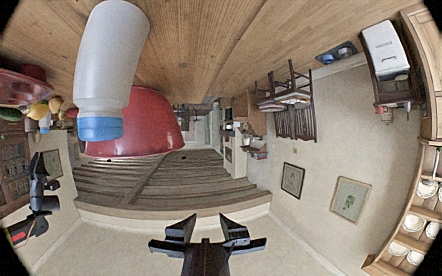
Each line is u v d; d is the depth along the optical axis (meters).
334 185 1.045
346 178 0.888
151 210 1.682
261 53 1.152
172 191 2.791
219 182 3.285
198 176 3.694
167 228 0.122
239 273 0.953
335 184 1.034
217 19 0.080
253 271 0.960
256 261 1.132
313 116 1.328
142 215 1.603
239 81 2.093
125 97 0.070
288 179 1.909
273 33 0.799
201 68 0.182
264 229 1.831
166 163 5.193
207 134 7.861
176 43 0.111
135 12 0.051
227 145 4.241
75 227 0.859
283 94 1.389
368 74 0.601
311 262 0.831
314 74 1.320
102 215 1.352
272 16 0.607
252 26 0.749
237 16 0.076
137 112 0.186
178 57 0.142
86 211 1.221
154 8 0.058
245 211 2.187
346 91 0.911
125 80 0.065
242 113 2.747
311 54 0.980
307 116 1.444
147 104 0.206
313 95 1.413
